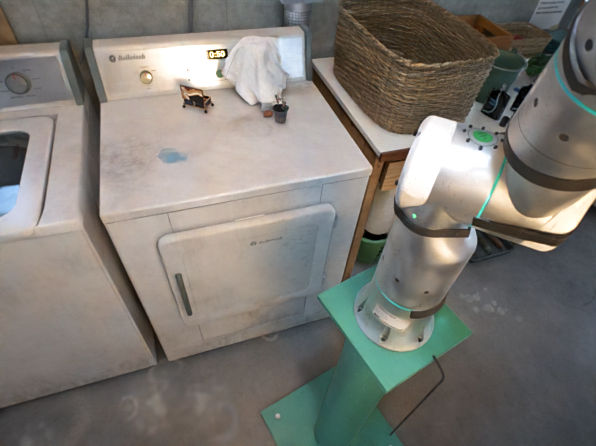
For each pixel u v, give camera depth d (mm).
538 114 324
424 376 1627
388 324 685
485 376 1644
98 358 1381
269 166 1074
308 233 1183
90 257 1006
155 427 1434
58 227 898
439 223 491
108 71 1207
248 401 1516
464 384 1615
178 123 1185
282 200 1082
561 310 1891
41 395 1440
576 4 1878
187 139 1134
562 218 415
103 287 1109
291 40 1338
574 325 1839
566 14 1903
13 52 1115
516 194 414
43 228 886
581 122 291
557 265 2082
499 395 1593
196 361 1610
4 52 1111
